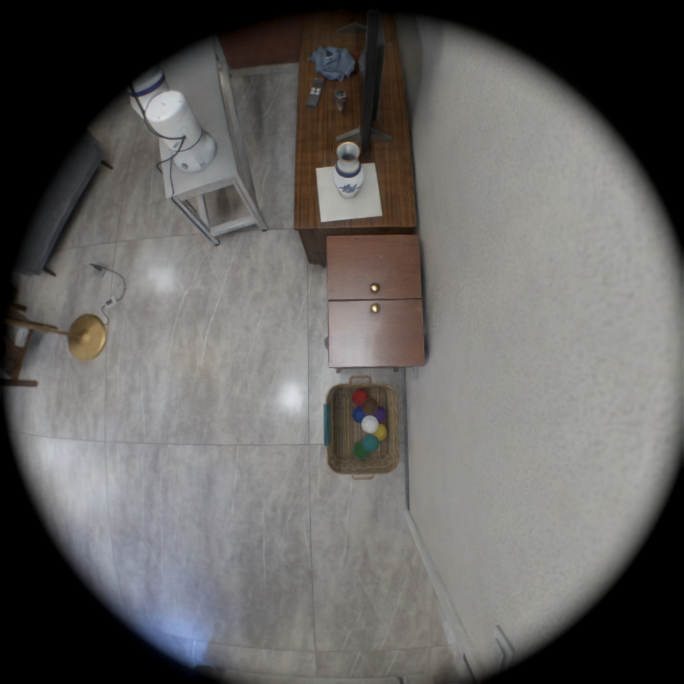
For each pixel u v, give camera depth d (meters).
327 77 1.206
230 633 1.503
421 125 1.070
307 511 1.567
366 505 1.569
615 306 0.298
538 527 0.436
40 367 1.638
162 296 1.670
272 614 1.515
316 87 1.197
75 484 1.576
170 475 1.584
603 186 0.295
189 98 1.240
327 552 1.547
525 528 0.473
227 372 1.631
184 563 1.540
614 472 0.296
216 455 1.593
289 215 1.707
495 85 0.500
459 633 0.698
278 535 1.556
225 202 1.717
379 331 1.041
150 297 1.670
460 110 0.688
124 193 1.731
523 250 0.479
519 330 0.504
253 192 1.576
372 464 1.486
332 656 1.491
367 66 0.752
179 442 1.599
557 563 0.380
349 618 1.513
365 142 1.061
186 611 1.513
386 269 1.060
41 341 1.652
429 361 1.099
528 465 0.475
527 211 0.458
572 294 0.369
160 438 1.601
